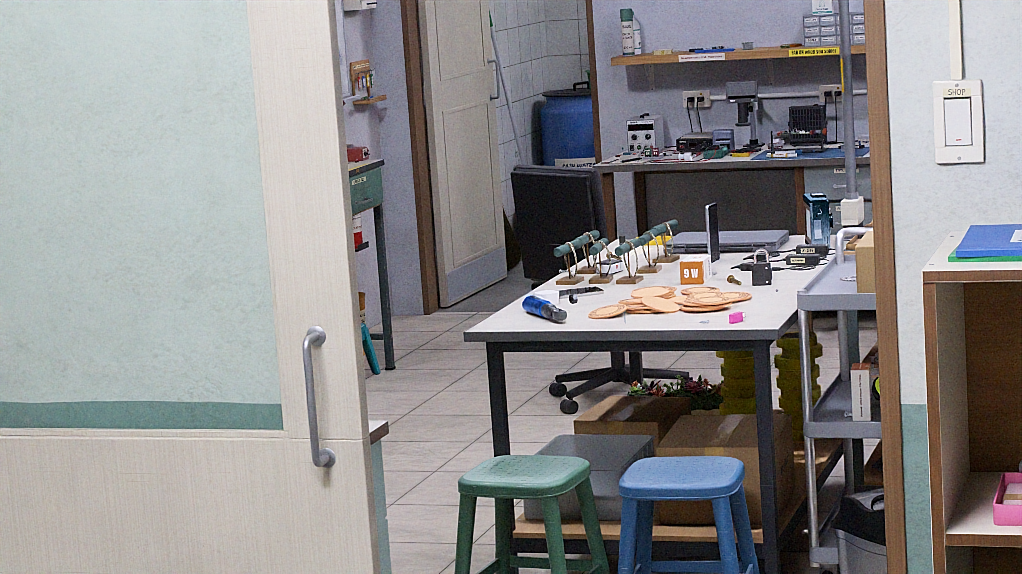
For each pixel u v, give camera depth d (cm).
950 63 313.5
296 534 354.6
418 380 862.2
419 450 745.2
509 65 1185.1
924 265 320.7
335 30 339.9
